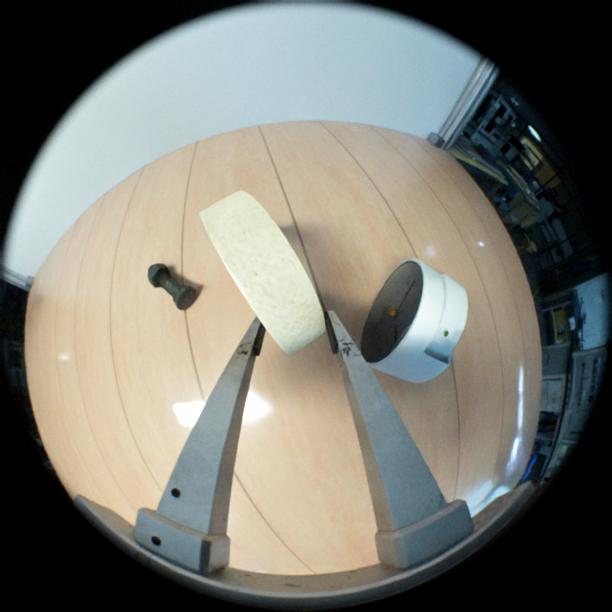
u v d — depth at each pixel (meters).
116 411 0.123
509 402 0.158
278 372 0.157
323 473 0.134
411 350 0.090
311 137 0.249
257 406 0.148
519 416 0.149
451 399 0.159
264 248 0.067
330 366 0.162
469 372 0.168
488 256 0.220
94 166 0.123
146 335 0.153
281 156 0.226
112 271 0.165
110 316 0.151
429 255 0.201
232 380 0.058
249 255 0.065
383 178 0.230
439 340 0.089
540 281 1.524
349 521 0.113
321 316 0.087
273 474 0.131
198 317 0.163
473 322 0.185
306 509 0.119
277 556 0.082
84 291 0.152
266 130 0.251
